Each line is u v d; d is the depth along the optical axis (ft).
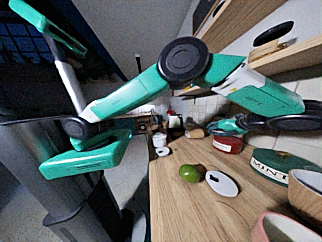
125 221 1.784
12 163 0.650
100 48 3.579
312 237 0.337
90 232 1.046
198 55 0.430
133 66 5.368
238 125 0.822
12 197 2.857
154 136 1.524
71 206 0.903
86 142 0.860
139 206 2.239
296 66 0.773
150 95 0.597
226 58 0.443
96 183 1.262
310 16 0.761
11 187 3.264
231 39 1.338
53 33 0.889
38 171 0.713
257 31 1.104
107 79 7.382
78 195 0.968
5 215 2.349
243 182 0.762
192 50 0.428
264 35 0.773
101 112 0.692
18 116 7.396
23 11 0.771
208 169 0.938
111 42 3.308
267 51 0.767
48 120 0.805
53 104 7.744
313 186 0.559
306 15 0.778
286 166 0.665
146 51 4.004
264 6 0.891
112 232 1.429
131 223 1.747
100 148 0.863
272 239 0.437
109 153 0.765
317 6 0.726
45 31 0.846
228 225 0.507
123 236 1.578
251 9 0.911
